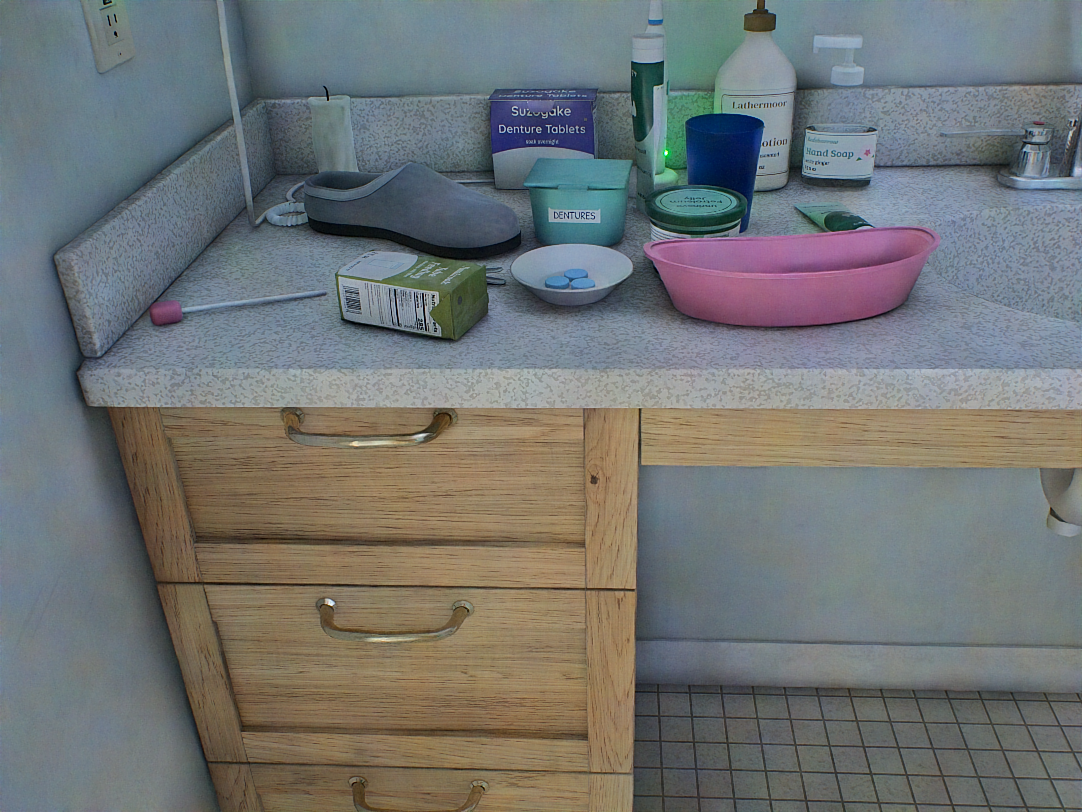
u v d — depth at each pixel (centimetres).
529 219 107.6
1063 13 111.6
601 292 86.0
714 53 116.0
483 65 118.3
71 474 81.1
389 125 120.5
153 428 86.1
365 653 98.6
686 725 155.8
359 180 107.5
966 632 155.8
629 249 99.2
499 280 92.4
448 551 90.7
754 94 107.4
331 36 117.7
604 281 90.4
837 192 112.0
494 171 115.8
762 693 161.0
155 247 91.3
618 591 91.8
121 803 89.5
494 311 87.5
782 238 86.9
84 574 83.1
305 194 104.9
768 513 147.1
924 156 118.4
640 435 83.7
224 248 103.1
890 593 152.9
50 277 78.0
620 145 120.0
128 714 90.7
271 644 98.8
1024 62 114.4
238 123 93.6
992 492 142.9
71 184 81.0
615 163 101.2
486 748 103.0
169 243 94.2
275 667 100.3
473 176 121.5
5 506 72.3
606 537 88.9
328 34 117.6
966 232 105.8
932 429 81.5
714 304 82.8
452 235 97.0
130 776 91.1
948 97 115.0
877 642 157.9
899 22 113.1
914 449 82.5
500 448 85.9
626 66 117.3
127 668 90.5
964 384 76.0
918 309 85.1
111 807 87.7
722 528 148.9
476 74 118.8
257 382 79.7
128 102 90.4
